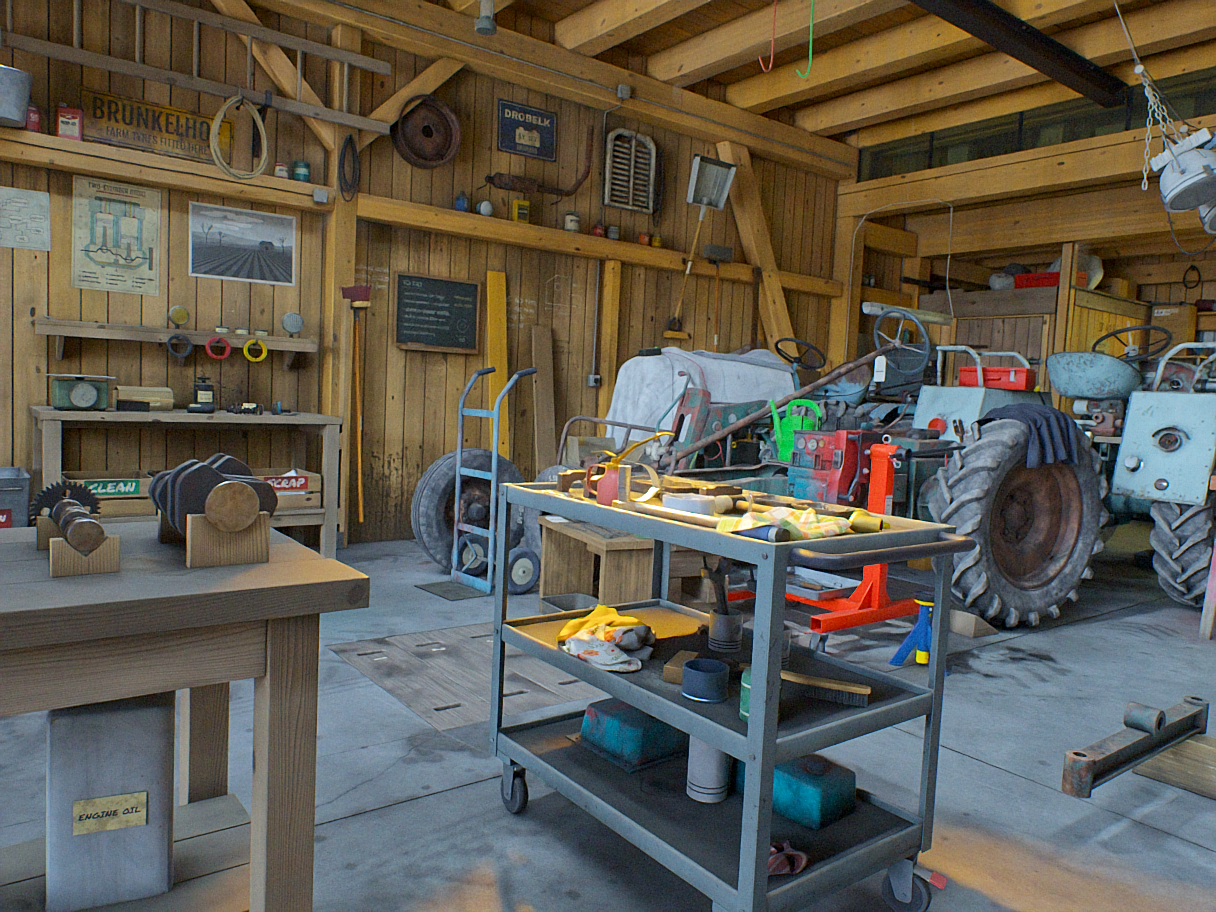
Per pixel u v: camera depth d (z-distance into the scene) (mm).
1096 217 7579
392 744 2575
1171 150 3895
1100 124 9664
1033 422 4079
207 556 1240
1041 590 4273
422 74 5585
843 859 1657
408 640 3622
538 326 6387
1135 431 4771
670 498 1794
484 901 1813
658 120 6781
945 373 8782
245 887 1327
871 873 1720
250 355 5200
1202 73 6022
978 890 1945
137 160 4633
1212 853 2162
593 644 2004
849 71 6356
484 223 5926
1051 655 3860
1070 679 3524
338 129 5264
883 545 1641
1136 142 6271
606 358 6728
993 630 4158
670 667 1828
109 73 4652
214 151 4772
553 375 6543
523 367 6375
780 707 1718
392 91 5593
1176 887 1997
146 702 1290
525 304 6340
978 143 9787
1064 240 7796
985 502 4003
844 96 7453
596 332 6753
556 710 2911
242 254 5119
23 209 4456
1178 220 7076
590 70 6271
